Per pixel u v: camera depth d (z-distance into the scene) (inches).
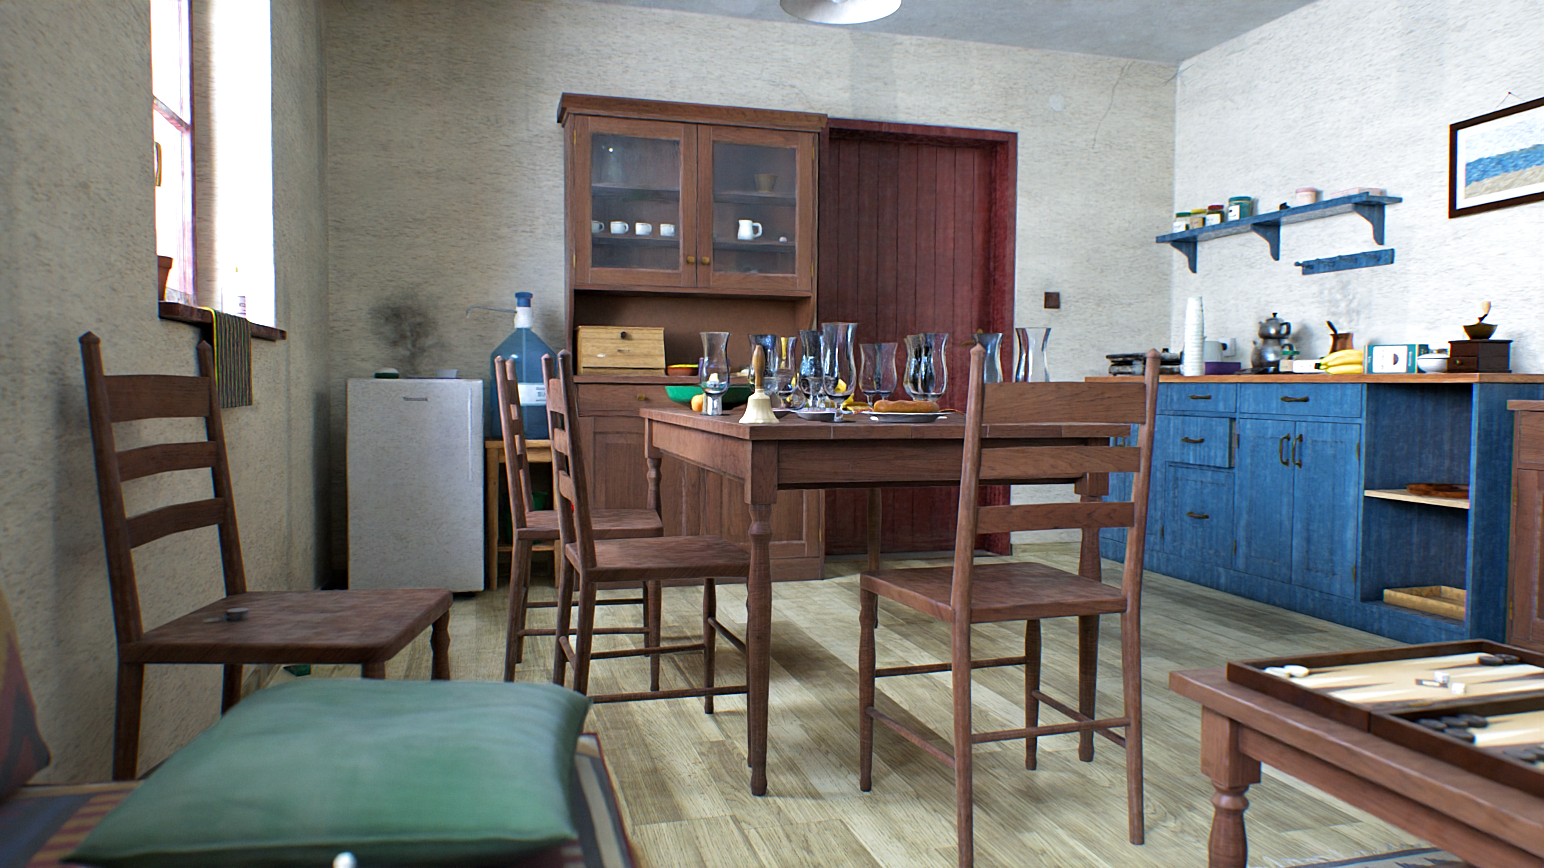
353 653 60.61
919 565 192.92
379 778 32.54
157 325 78.37
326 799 31.78
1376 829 78.88
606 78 179.92
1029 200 202.78
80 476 63.25
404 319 172.79
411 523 155.00
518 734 36.28
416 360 173.62
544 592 165.58
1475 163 147.14
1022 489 205.09
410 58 171.23
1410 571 145.55
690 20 183.34
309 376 149.87
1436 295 154.09
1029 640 89.81
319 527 158.18
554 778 34.20
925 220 203.70
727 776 88.58
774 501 83.04
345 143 169.17
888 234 201.76
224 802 31.35
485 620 145.85
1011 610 73.11
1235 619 149.95
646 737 98.16
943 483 89.31
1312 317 176.89
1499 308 144.61
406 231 172.22
